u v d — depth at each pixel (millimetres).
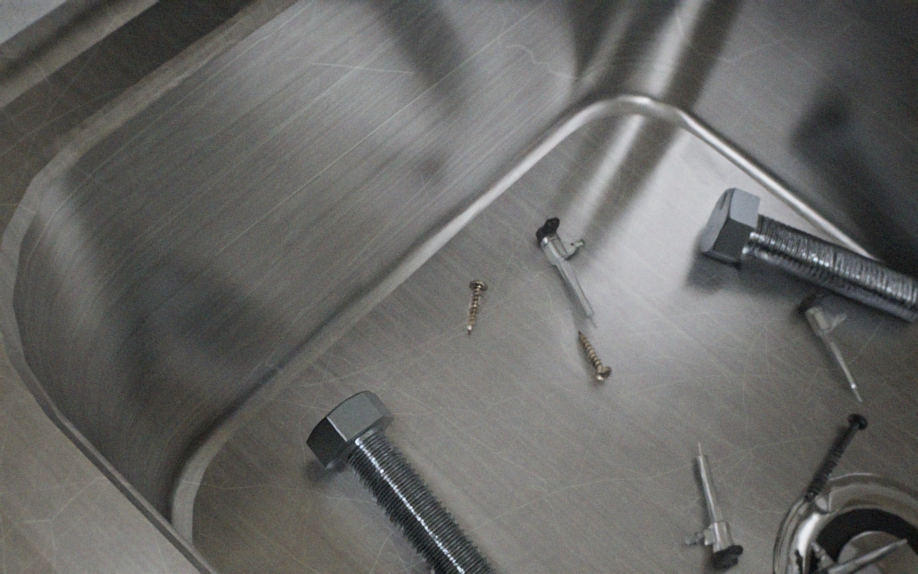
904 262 433
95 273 262
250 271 330
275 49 261
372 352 407
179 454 373
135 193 256
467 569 354
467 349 411
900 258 433
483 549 378
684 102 463
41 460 198
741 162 460
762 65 422
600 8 408
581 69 437
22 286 223
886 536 388
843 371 414
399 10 294
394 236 401
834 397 415
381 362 405
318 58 279
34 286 231
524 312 420
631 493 391
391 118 335
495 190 442
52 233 235
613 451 397
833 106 410
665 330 421
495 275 426
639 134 463
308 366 402
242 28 248
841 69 396
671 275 432
